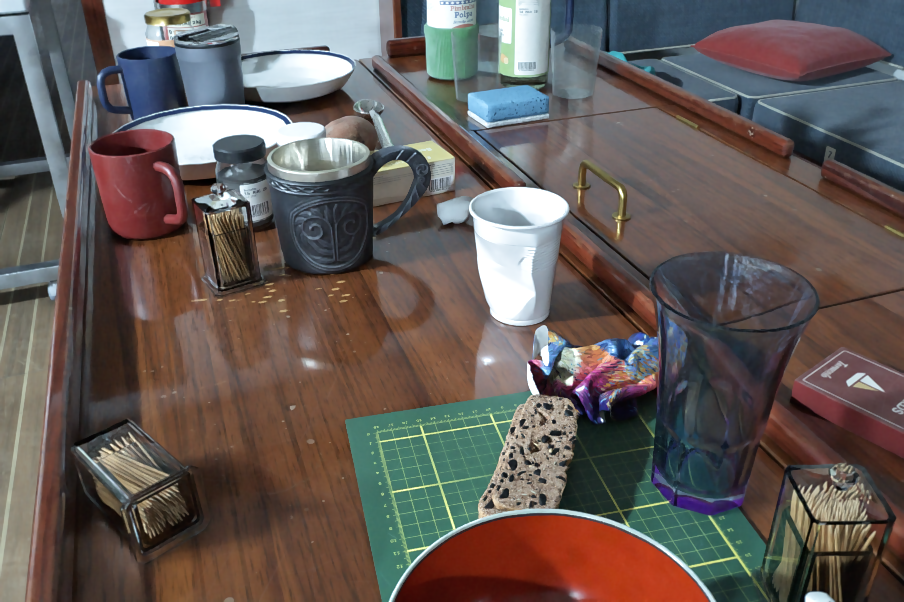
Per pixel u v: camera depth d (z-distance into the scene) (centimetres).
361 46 235.7
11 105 377.0
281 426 58.8
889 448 55.4
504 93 115.8
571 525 41.0
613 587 41.0
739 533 49.1
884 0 236.4
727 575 46.5
